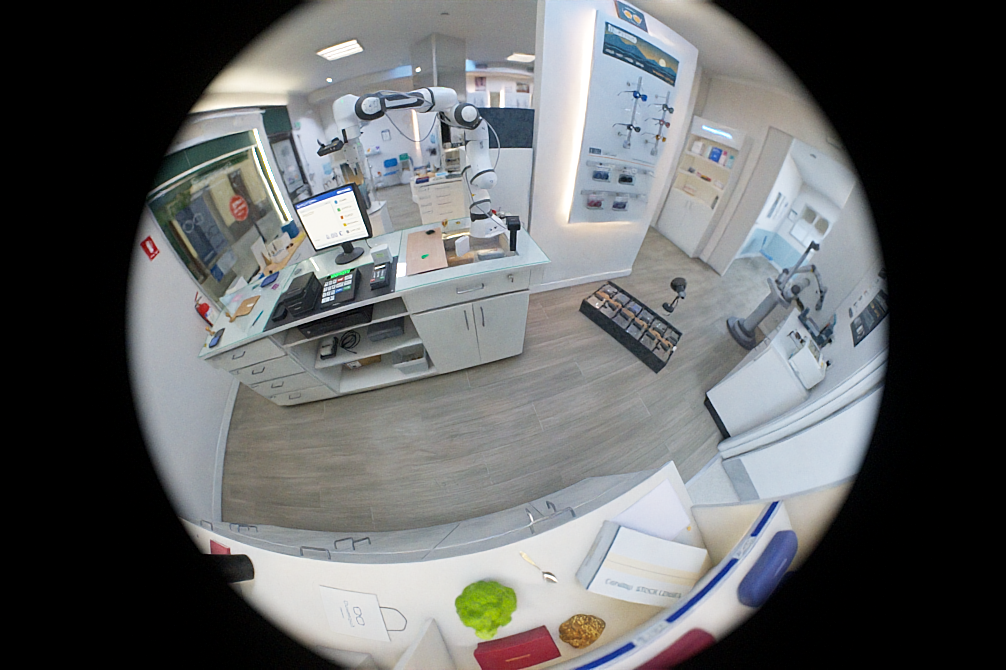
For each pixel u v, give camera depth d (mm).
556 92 905
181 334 682
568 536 395
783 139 897
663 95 865
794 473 477
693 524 354
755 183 1644
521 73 3544
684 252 3135
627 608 229
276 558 214
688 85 816
